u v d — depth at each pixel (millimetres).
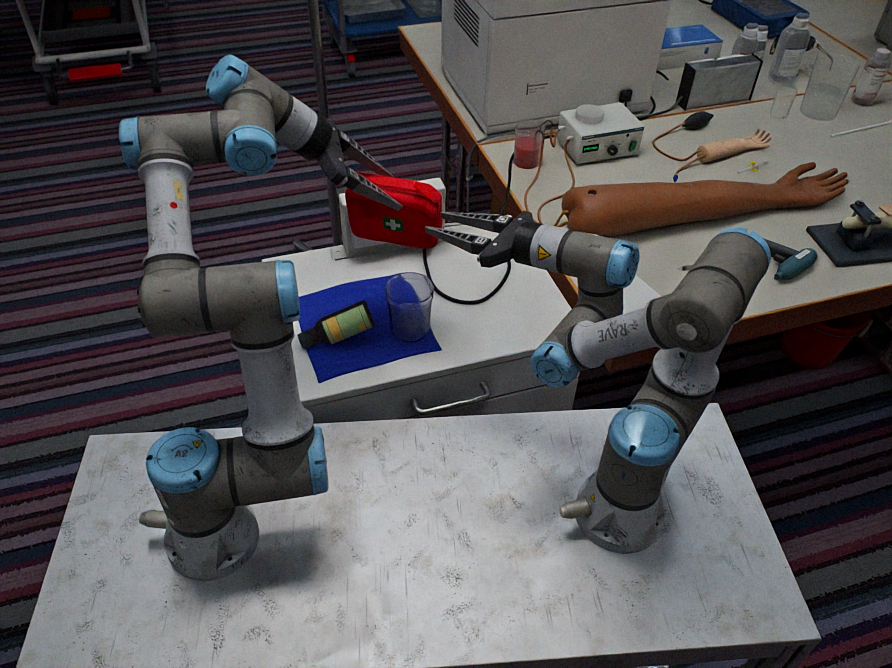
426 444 1216
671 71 2214
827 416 2253
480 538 1097
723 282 846
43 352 2389
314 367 1270
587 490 1093
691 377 1009
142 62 3842
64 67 3789
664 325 861
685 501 1147
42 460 2096
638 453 958
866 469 2118
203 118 918
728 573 1064
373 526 1108
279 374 910
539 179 1797
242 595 1029
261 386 910
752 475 2098
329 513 1123
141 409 2230
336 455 1198
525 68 1825
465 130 1975
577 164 1847
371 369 1271
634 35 1856
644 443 966
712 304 821
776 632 1004
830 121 2018
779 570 1068
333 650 978
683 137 1946
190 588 1035
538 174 1790
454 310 1378
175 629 995
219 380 2316
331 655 974
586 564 1070
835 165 1862
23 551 1899
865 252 1594
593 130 1797
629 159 1867
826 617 1808
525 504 1139
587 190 1584
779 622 1014
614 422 991
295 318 885
